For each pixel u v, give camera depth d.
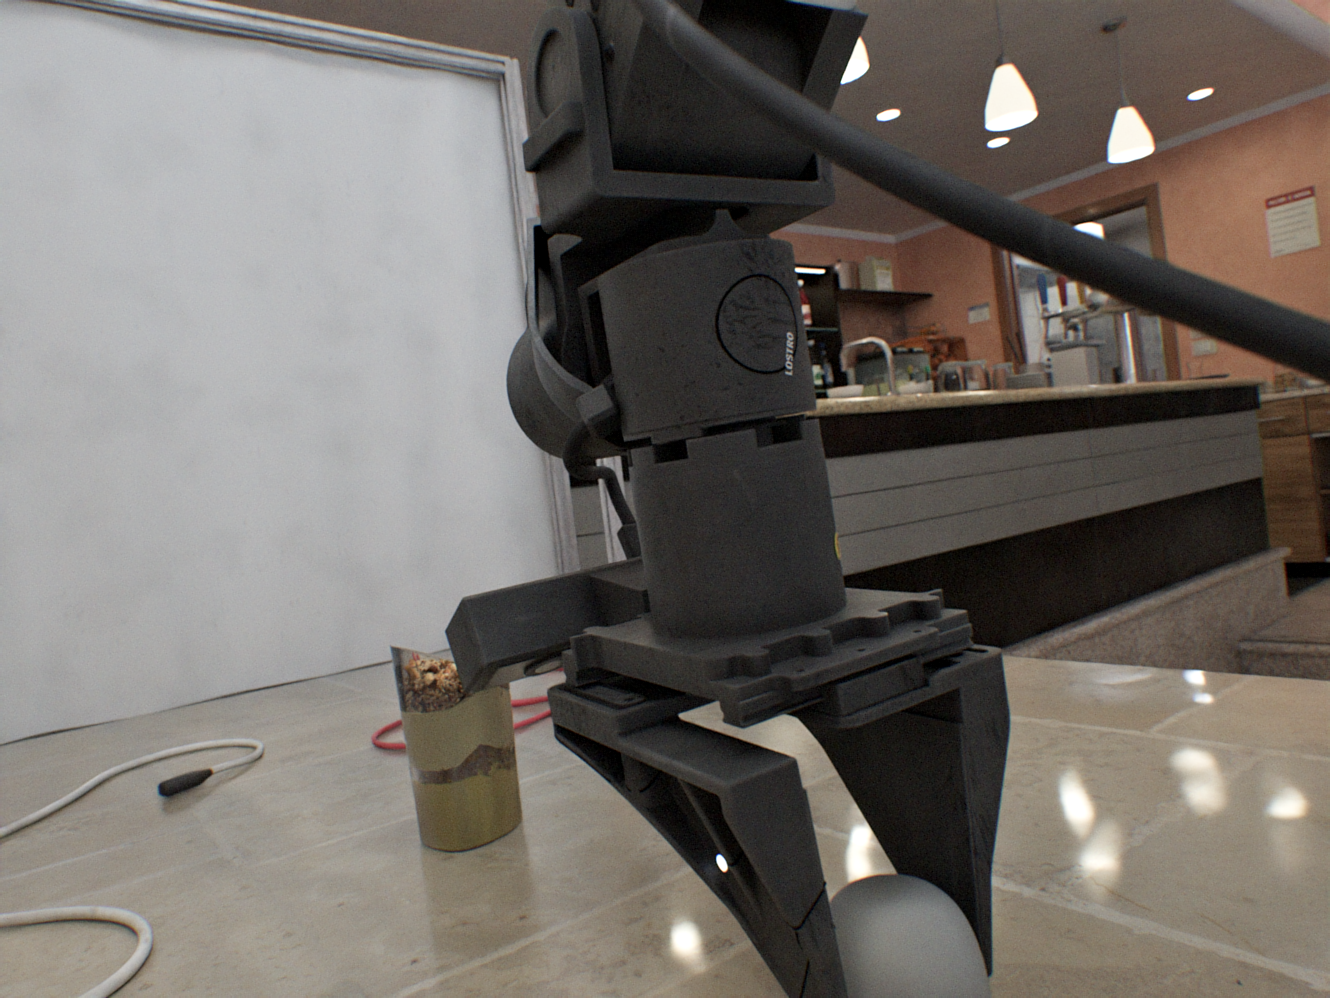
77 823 0.541
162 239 0.926
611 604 0.321
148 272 0.914
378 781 0.556
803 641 0.235
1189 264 4.908
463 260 1.111
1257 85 4.245
